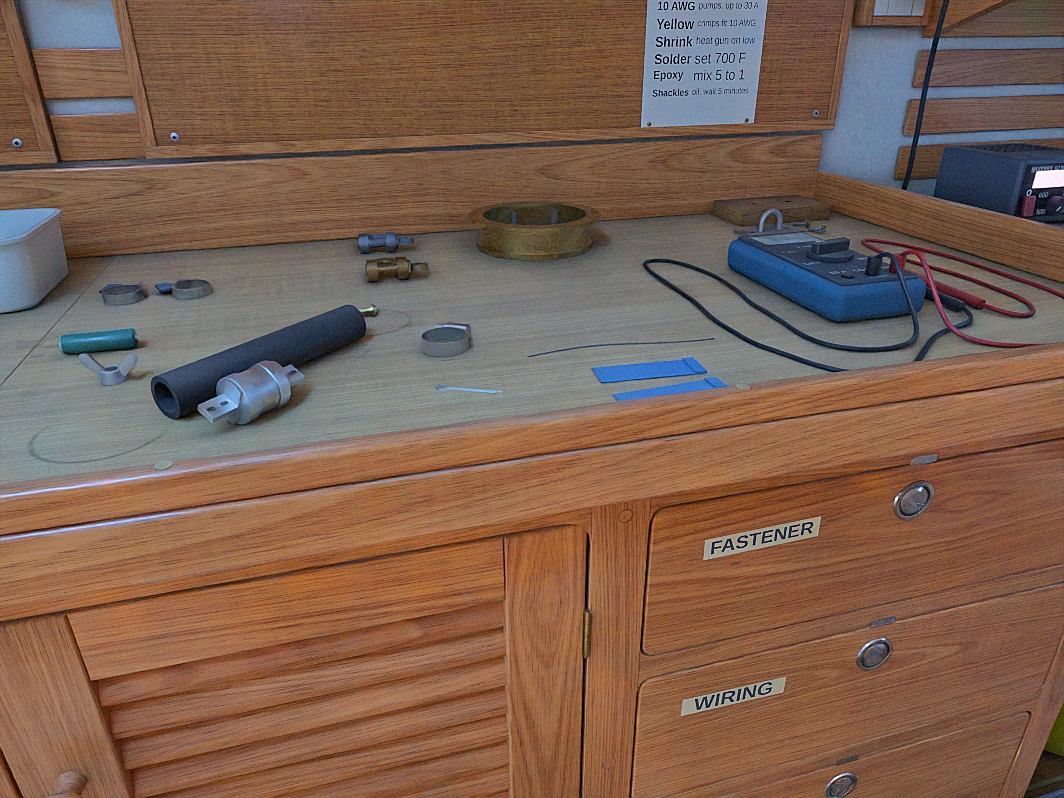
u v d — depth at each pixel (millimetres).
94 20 697
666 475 416
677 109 868
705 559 507
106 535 341
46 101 713
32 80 690
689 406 401
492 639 496
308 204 801
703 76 860
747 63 868
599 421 389
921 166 1000
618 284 665
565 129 844
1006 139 1027
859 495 522
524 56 800
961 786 732
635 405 395
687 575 509
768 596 540
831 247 611
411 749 516
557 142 862
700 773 607
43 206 735
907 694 640
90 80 710
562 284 667
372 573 439
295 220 804
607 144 863
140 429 421
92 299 639
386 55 763
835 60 897
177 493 342
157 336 556
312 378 484
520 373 488
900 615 592
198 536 354
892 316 577
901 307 570
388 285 669
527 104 821
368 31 750
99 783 448
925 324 565
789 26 865
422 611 460
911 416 448
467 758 537
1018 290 639
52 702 416
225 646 432
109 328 573
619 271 703
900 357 507
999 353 454
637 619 513
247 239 799
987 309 595
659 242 803
